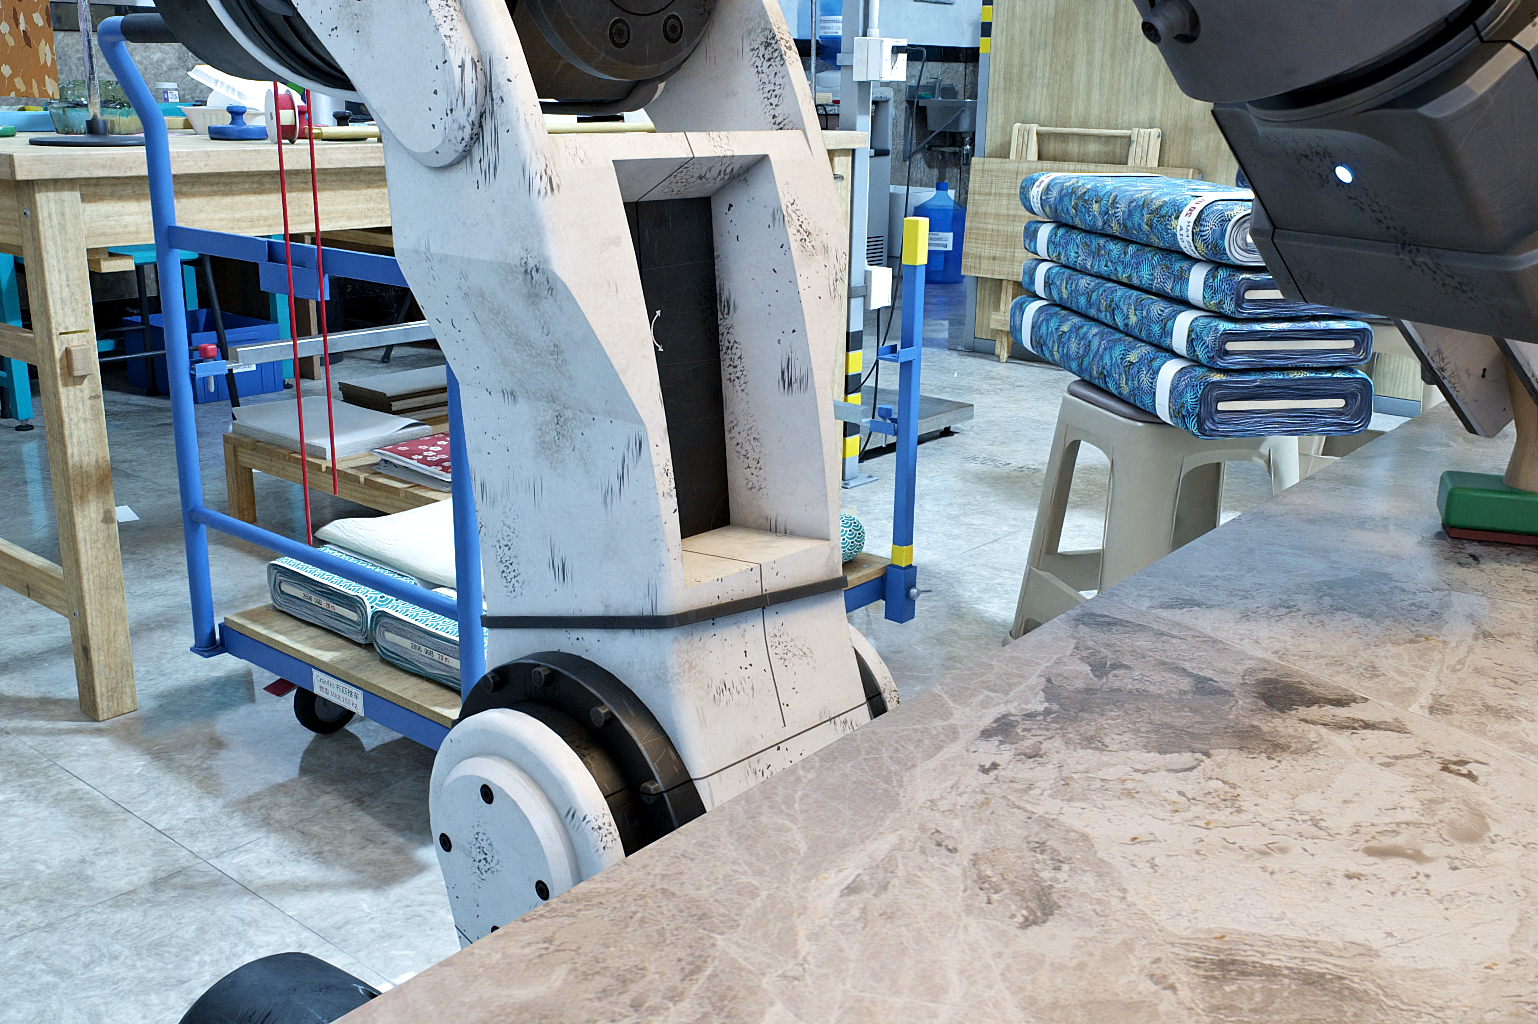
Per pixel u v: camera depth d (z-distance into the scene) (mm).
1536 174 322
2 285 3699
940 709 293
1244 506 3319
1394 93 325
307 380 4497
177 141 2242
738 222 598
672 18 566
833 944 213
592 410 538
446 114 505
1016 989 203
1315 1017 198
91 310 1999
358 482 2731
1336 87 335
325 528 2112
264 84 2536
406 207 546
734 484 629
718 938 214
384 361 4792
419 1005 197
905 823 248
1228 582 371
